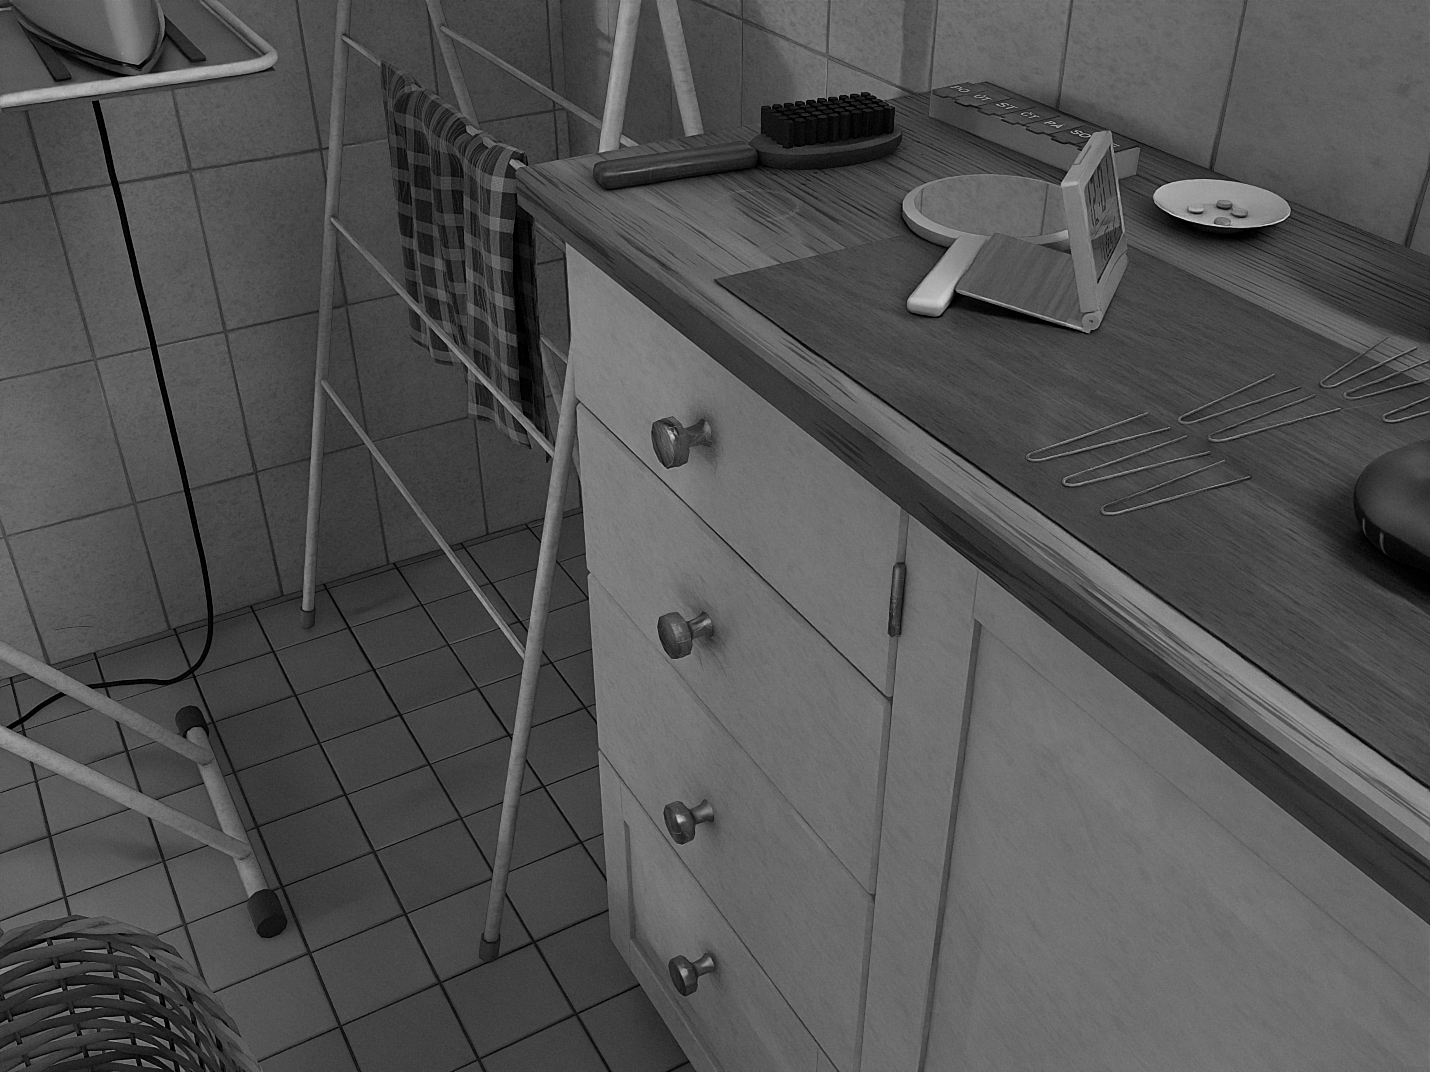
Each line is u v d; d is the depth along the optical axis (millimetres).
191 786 1654
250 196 1671
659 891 1204
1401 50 795
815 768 860
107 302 1647
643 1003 1399
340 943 1461
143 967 1171
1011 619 636
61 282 1610
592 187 902
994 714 677
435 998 1404
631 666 1099
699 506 900
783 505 799
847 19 1241
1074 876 653
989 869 718
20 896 1513
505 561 2035
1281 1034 558
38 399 1661
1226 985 579
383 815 1614
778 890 966
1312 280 781
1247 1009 572
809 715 846
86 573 1798
